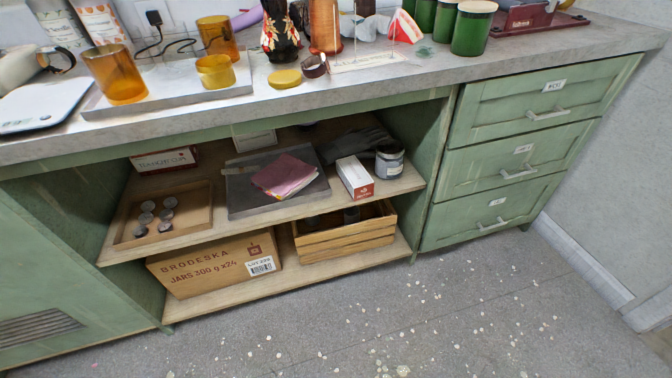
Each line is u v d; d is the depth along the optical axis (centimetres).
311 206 89.4
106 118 54.4
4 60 63.6
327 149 104.8
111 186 92.6
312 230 129.7
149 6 83.8
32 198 63.0
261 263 109.6
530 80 73.8
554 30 80.2
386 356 102.2
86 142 52.9
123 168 101.9
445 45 75.0
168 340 109.4
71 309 85.3
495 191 103.8
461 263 127.6
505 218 121.2
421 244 116.3
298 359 102.7
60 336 92.4
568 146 99.4
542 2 74.5
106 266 81.8
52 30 73.0
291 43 67.0
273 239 112.8
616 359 97.9
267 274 115.6
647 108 87.8
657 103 85.2
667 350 98.6
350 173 90.9
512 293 116.6
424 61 67.6
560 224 126.3
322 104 61.3
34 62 70.2
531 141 90.6
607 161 102.2
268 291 110.6
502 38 77.1
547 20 77.7
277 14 63.7
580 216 116.5
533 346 102.2
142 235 82.5
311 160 103.0
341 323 111.2
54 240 67.9
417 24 82.4
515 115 81.9
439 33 74.8
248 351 105.4
